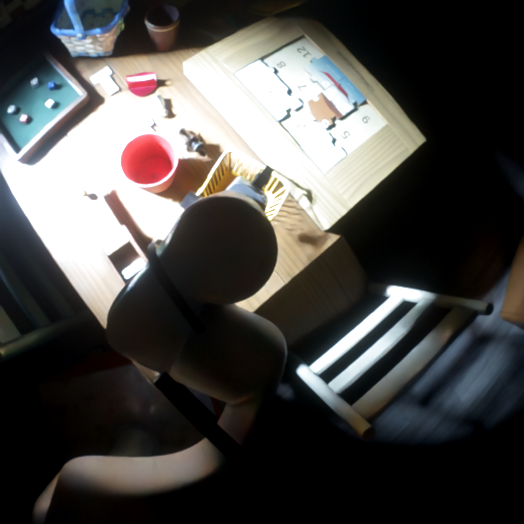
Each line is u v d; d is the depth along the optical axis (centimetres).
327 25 158.3
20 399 114.3
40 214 59.5
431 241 159.2
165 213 64.4
